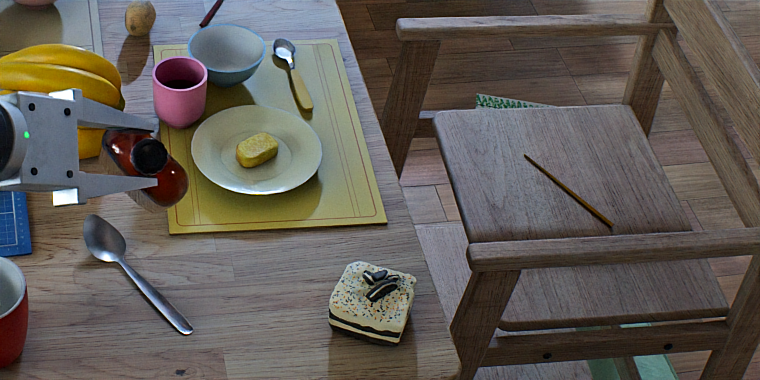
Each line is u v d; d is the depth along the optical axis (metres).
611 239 1.353
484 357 1.460
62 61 1.424
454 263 1.872
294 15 1.642
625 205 1.614
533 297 1.487
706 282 1.505
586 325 1.466
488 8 2.887
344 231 1.330
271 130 1.440
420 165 2.456
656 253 1.342
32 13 1.630
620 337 1.459
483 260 1.330
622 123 1.747
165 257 1.297
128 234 1.322
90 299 1.249
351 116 1.474
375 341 1.202
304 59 1.560
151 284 1.267
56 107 0.924
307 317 1.234
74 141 0.936
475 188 1.639
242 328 1.222
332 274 1.280
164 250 1.305
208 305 1.245
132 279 1.268
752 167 2.457
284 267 1.287
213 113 1.475
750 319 1.450
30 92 1.508
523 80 2.674
